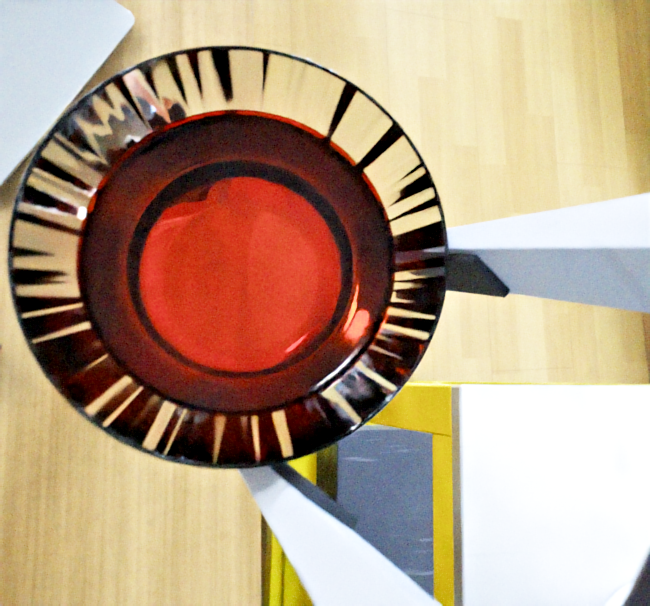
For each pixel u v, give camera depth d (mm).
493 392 523
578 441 546
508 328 1382
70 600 386
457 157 1395
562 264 104
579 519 535
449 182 1379
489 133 1434
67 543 389
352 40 1341
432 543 988
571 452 542
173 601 406
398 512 975
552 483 531
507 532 510
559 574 522
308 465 1036
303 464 1033
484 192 1408
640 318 1516
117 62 438
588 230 98
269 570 1011
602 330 1472
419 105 1378
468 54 1442
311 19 1313
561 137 1506
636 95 1608
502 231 116
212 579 415
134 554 401
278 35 1282
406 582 87
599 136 1548
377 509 963
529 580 511
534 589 512
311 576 90
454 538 506
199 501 419
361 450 967
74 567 389
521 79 1487
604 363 1461
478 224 124
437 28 1422
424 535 985
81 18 418
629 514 554
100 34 421
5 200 402
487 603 496
